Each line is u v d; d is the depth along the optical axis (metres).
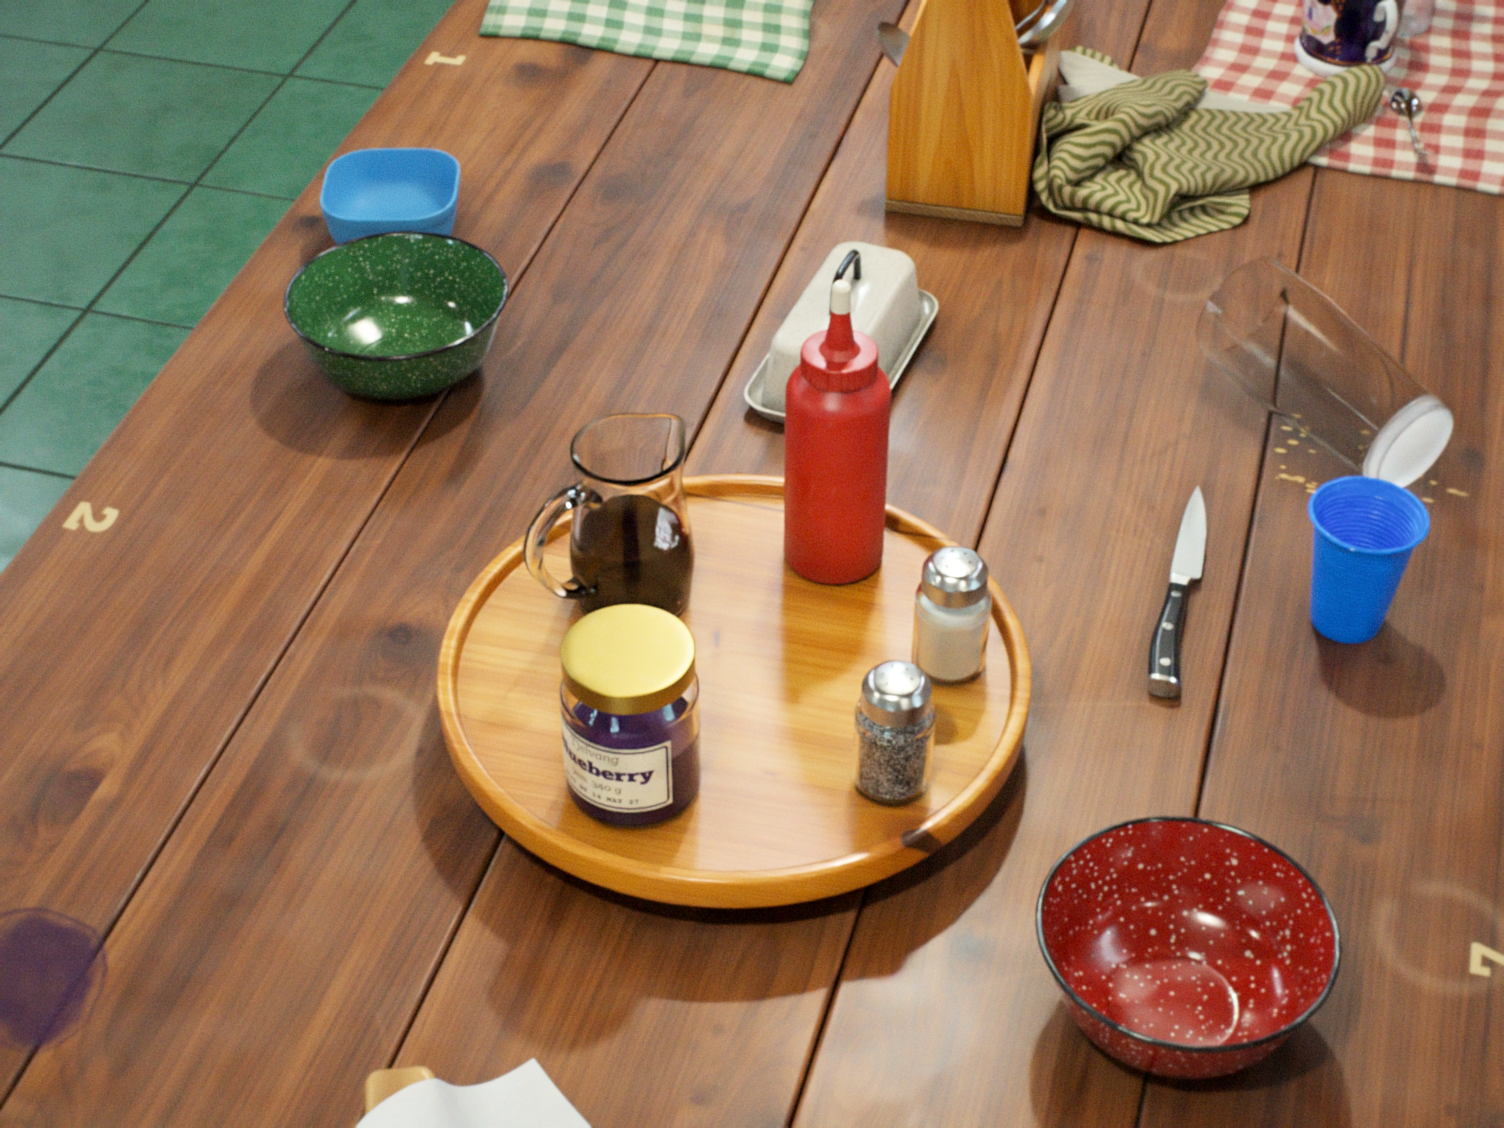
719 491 1.454
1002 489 1.527
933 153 1.737
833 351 1.303
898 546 1.419
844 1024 1.200
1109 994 1.209
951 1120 1.155
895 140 1.737
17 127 3.351
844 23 2.003
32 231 3.143
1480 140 1.857
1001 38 1.664
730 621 1.368
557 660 1.343
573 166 1.827
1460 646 1.414
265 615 1.433
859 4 2.029
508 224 1.764
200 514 1.506
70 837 1.295
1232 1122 1.153
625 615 1.223
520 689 1.325
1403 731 1.359
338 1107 1.160
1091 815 1.310
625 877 1.216
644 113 1.888
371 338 1.641
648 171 1.821
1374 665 1.401
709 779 1.272
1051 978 1.222
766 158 1.836
